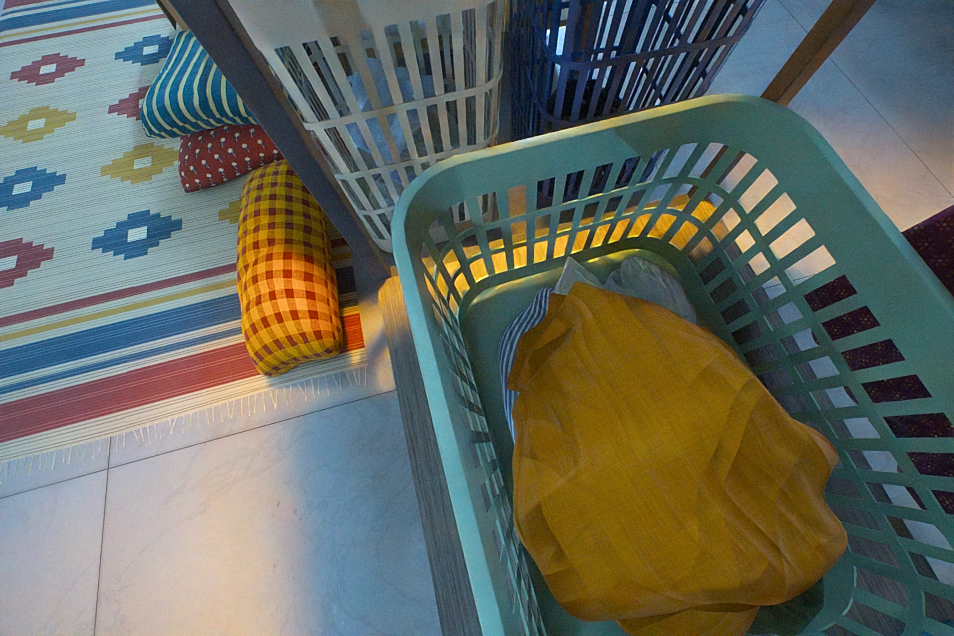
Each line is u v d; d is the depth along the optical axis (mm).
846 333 492
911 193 786
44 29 1007
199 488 599
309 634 529
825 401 478
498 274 514
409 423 475
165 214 786
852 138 842
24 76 942
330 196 372
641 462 273
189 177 760
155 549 569
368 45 616
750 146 377
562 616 396
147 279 731
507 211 403
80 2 1047
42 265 745
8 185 818
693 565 237
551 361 351
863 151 828
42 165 837
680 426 279
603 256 550
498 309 522
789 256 378
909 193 786
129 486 602
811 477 257
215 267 739
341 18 334
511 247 465
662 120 350
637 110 550
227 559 564
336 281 658
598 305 340
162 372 664
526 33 534
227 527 579
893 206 775
